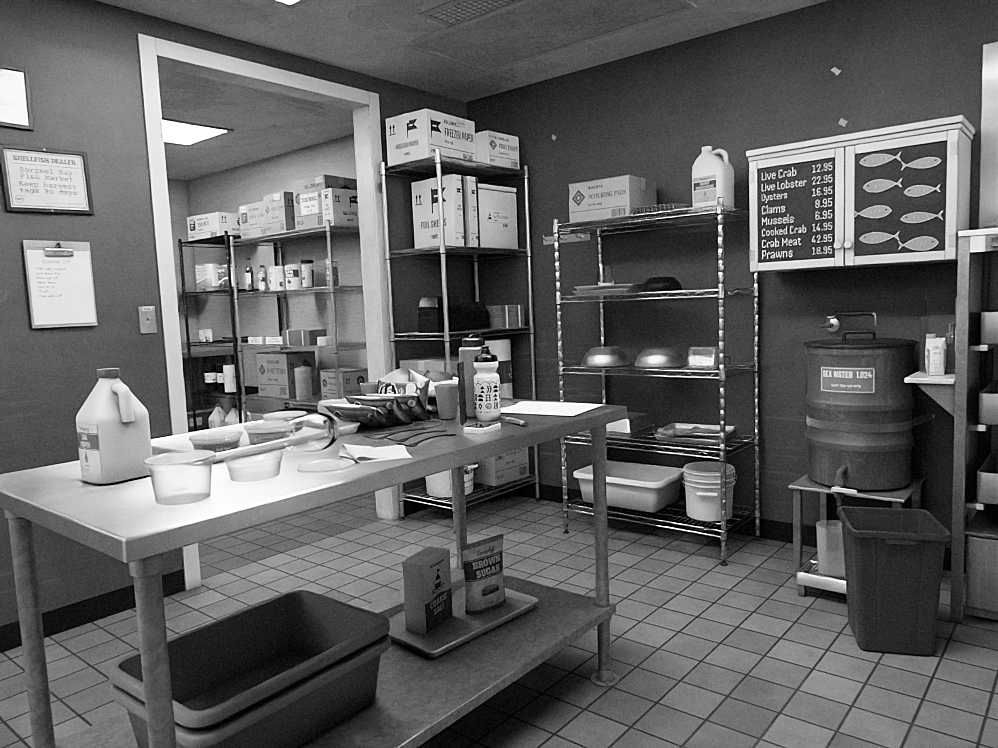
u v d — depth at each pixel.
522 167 4.308
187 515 1.209
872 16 3.071
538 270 4.311
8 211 2.667
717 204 3.111
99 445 1.441
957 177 2.679
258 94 4.194
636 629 2.670
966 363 2.517
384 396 2.064
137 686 1.509
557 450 4.358
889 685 2.225
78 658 2.622
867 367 2.849
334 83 3.746
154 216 3.063
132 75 2.988
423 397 2.150
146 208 3.049
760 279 3.484
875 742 1.948
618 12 3.183
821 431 2.994
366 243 4.058
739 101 3.460
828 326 3.209
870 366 2.846
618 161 3.901
